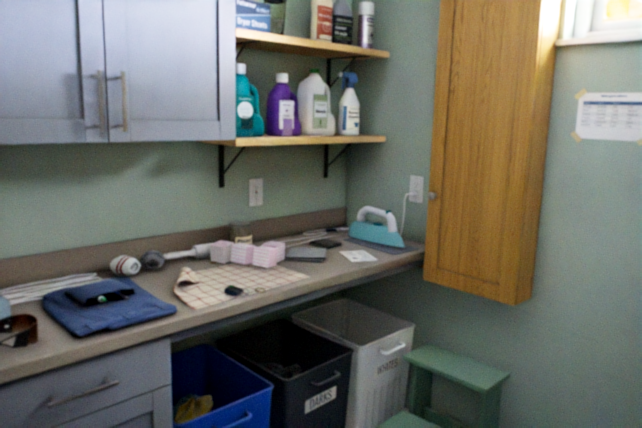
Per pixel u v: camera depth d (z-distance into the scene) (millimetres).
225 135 1722
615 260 1769
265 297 1614
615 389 1812
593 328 1843
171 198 1964
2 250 1597
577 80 1795
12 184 1590
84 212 1750
